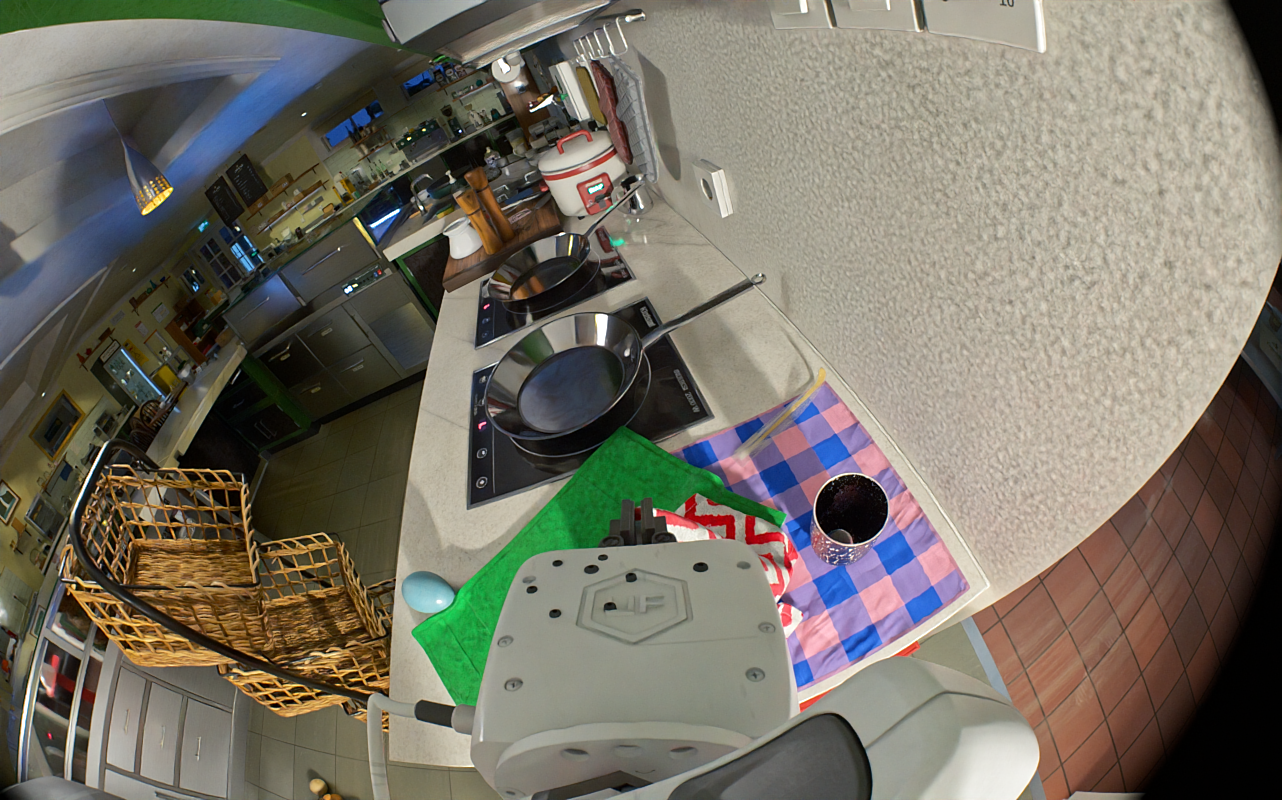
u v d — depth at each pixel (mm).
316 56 1782
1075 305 119
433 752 304
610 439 581
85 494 365
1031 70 94
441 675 385
